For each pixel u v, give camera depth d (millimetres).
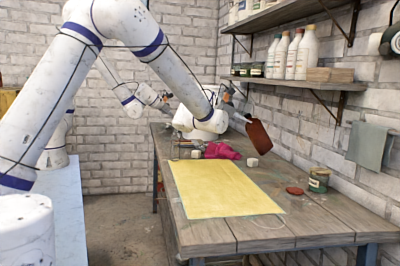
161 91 2958
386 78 977
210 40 2955
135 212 2700
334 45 1228
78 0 833
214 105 1305
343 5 1180
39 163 1579
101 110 2874
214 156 1555
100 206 2790
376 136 940
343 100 1165
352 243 893
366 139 967
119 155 3002
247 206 1009
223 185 1188
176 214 934
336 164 1209
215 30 2946
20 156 704
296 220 935
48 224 574
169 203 1043
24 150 709
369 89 1044
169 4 2809
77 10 811
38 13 2601
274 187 1199
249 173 1353
